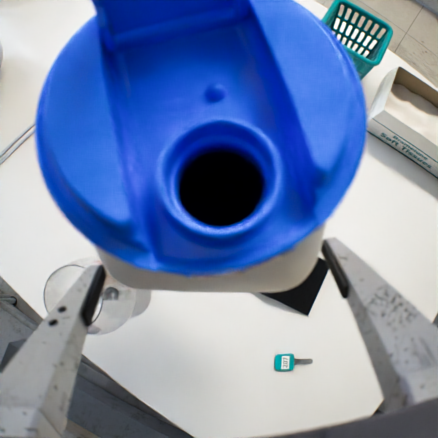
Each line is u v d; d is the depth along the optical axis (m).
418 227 0.549
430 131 0.540
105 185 0.083
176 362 0.514
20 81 0.589
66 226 0.545
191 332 0.521
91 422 0.941
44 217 0.547
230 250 0.093
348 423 0.061
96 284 0.144
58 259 0.536
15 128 0.573
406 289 0.533
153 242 0.093
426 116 0.552
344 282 0.127
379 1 1.494
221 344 0.519
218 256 0.093
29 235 0.542
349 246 0.544
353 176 0.091
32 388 0.093
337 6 0.506
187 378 0.510
